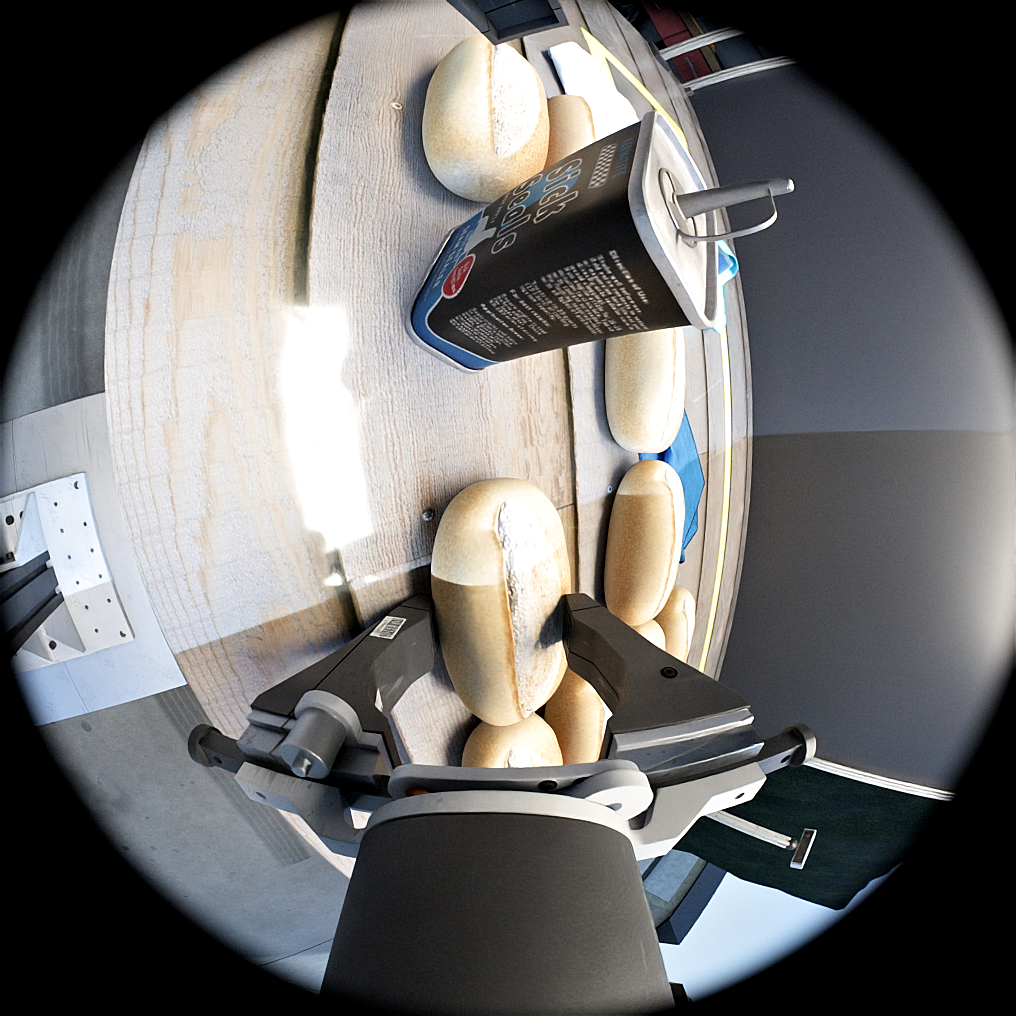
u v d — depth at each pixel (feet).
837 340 1.432
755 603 2.230
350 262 0.357
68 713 0.506
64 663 0.540
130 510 0.231
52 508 0.531
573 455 0.702
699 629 1.632
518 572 0.418
